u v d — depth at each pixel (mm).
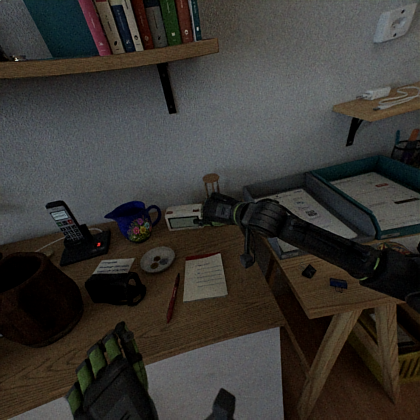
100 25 517
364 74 851
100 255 788
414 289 447
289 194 945
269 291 590
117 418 351
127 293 593
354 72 841
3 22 647
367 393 1057
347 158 1012
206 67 748
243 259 529
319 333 1236
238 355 586
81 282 710
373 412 1017
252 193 959
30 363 555
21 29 655
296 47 769
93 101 745
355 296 580
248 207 540
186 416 684
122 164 855
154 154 855
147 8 554
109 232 863
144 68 723
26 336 532
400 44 828
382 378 1045
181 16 559
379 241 704
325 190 856
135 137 815
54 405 531
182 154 873
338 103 884
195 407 670
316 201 885
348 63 823
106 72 715
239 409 725
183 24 565
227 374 620
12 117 741
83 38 635
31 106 733
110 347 406
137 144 828
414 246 678
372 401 1039
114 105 758
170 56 520
